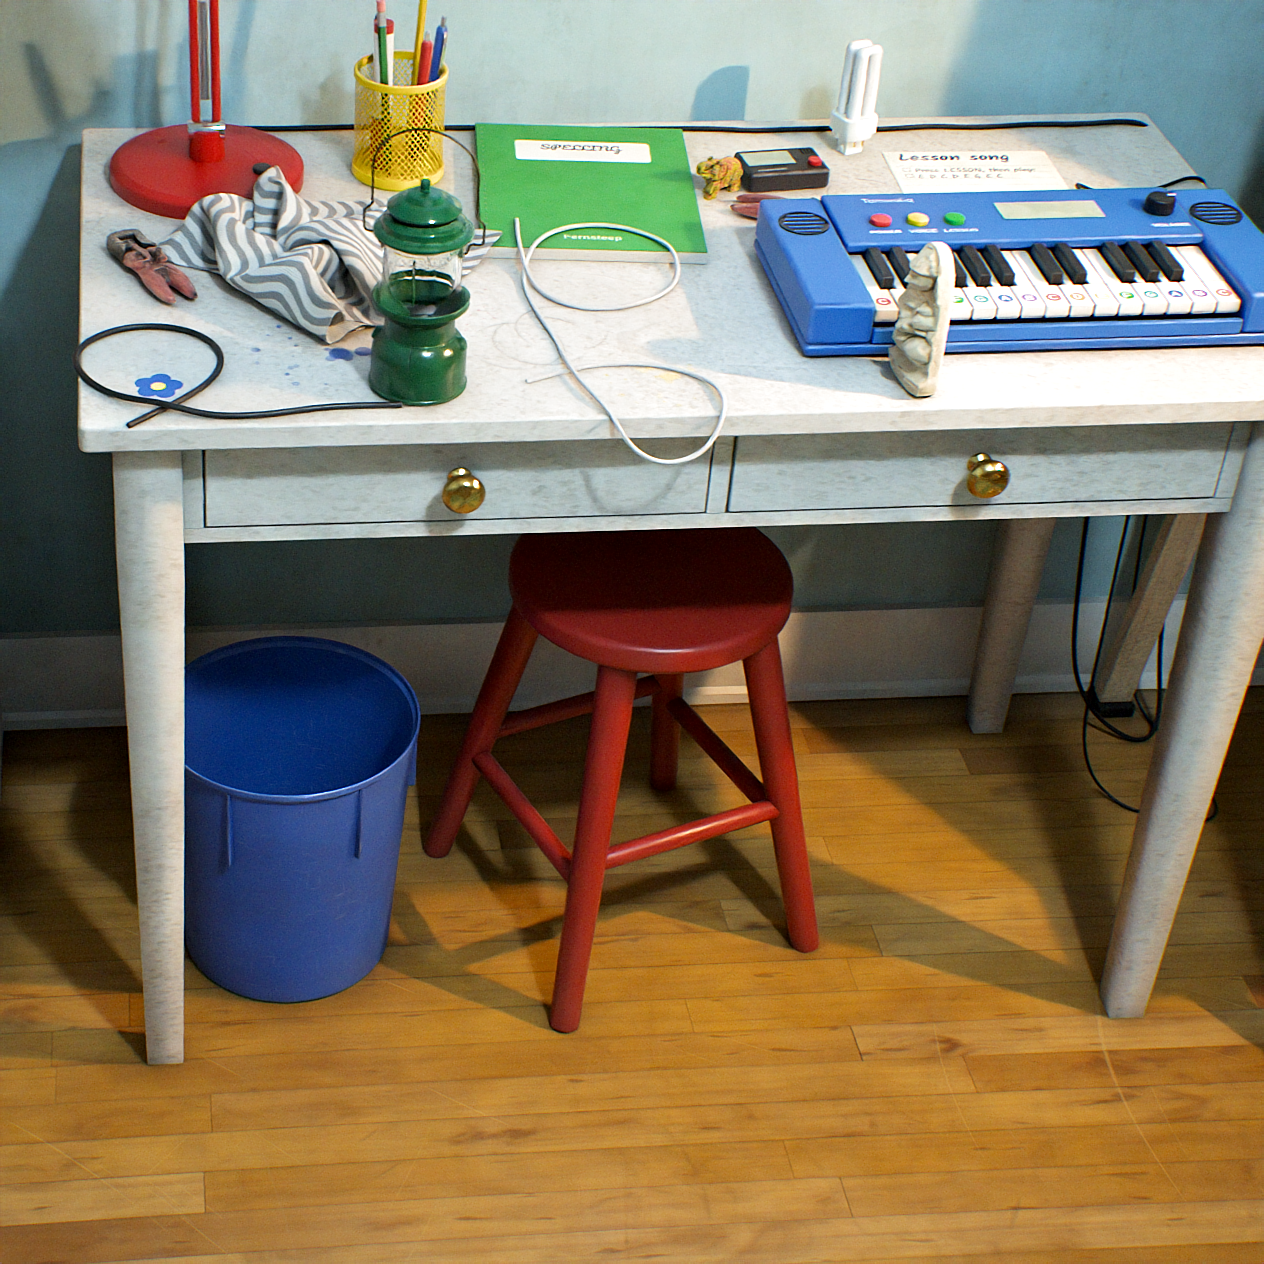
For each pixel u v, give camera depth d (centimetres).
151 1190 211.6
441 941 238.1
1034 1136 220.4
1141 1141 220.5
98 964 234.0
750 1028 229.9
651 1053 226.8
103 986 231.6
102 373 188.0
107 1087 221.1
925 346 186.2
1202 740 213.6
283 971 227.7
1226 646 207.6
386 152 214.2
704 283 203.6
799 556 264.2
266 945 225.7
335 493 191.1
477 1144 217.0
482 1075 223.8
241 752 238.0
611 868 247.8
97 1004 229.6
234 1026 227.8
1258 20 234.4
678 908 243.2
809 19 229.3
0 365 241.0
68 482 249.4
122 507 188.2
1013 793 260.0
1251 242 201.5
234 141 218.5
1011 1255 209.3
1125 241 201.6
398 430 184.0
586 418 185.2
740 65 231.2
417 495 192.0
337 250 198.2
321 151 222.3
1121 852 252.8
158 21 222.8
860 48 219.5
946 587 268.7
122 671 261.0
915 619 268.7
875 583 267.3
